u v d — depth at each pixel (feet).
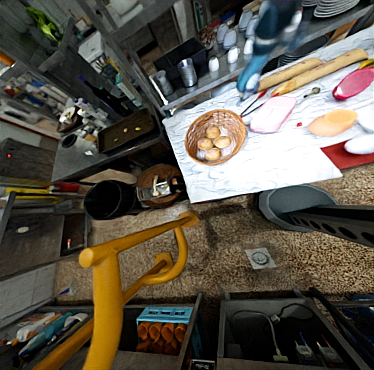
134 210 3.906
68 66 3.356
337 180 3.445
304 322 2.518
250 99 2.043
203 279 3.750
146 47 10.726
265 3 2.062
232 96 2.190
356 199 3.191
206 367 1.924
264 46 0.825
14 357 3.345
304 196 2.923
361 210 1.721
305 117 1.651
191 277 3.875
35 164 6.748
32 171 6.504
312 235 3.250
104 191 4.033
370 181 3.213
